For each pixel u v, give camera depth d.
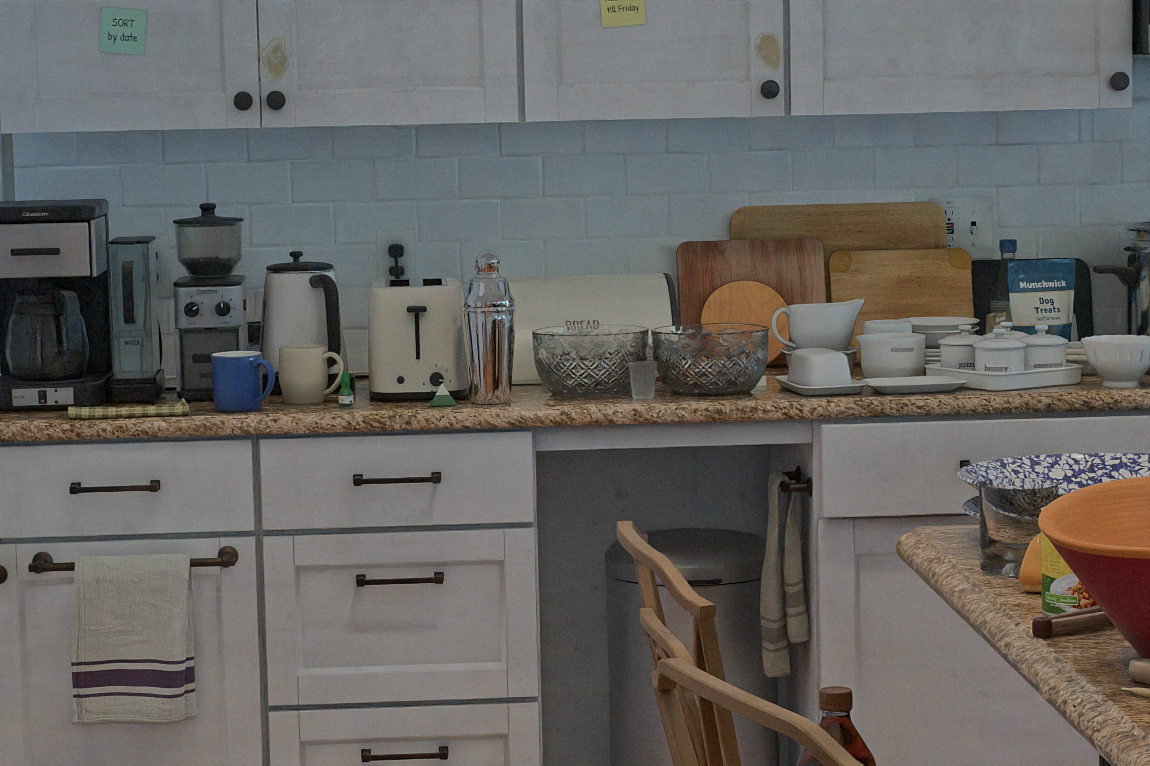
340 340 4.856
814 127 5.253
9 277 4.695
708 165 5.251
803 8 4.913
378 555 4.662
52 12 4.847
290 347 4.793
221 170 5.199
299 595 4.667
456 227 5.234
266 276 4.933
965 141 5.271
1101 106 4.960
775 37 4.915
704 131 5.242
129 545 4.636
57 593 4.646
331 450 4.639
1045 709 4.762
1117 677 2.505
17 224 4.687
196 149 5.192
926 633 4.736
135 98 4.864
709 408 4.652
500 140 5.223
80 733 4.673
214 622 4.666
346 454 4.641
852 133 5.258
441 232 5.234
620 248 5.256
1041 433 4.657
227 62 4.866
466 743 4.711
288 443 4.633
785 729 2.084
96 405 4.750
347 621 4.678
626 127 5.233
